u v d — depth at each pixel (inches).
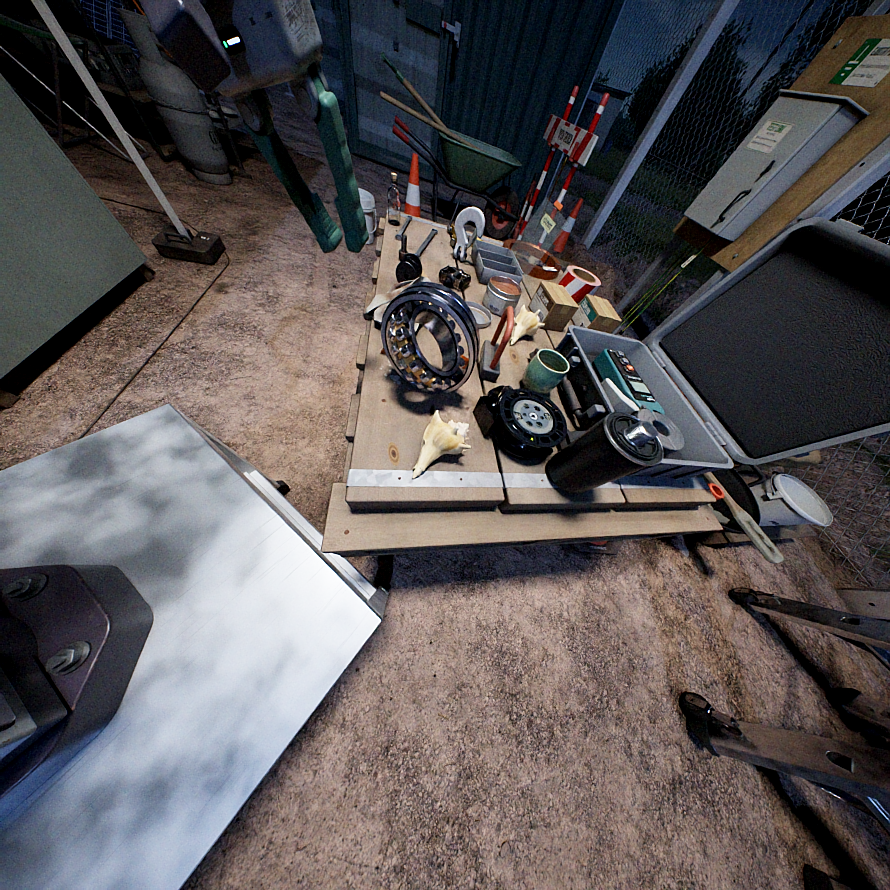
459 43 90.40
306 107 6.54
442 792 20.61
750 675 32.06
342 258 61.75
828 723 31.29
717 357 16.20
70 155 56.23
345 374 42.05
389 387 14.44
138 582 10.50
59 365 31.17
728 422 15.26
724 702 29.60
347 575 19.73
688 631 33.12
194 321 40.08
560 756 23.55
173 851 7.60
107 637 8.40
